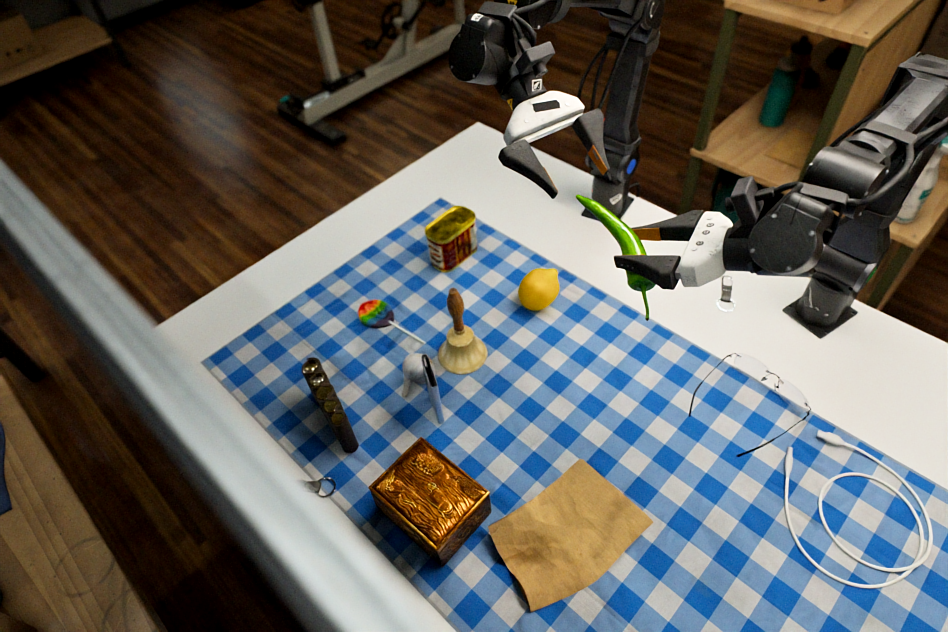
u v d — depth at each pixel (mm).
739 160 1836
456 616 771
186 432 226
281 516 207
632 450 903
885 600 751
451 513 789
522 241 1211
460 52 738
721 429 916
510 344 1045
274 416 981
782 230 574
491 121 3144
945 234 2418
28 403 2166
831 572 776
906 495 834
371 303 1114
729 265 665
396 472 831
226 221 2755
